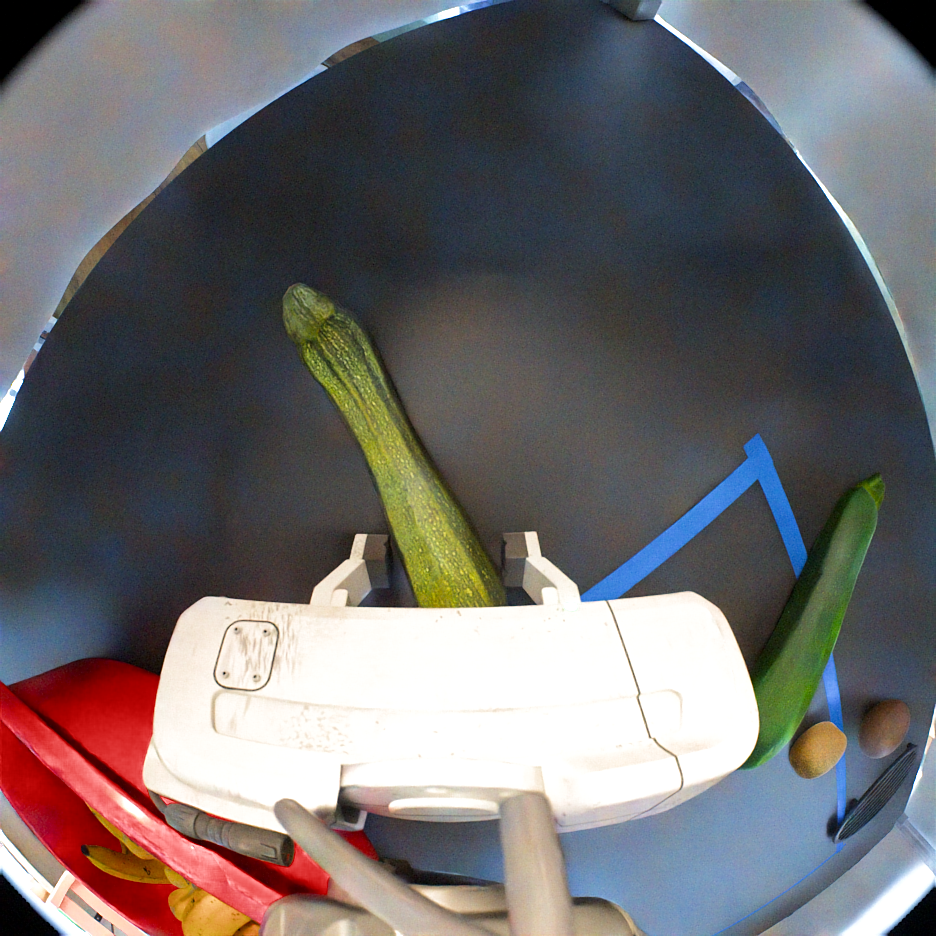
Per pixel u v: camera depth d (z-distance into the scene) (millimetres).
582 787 82
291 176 183
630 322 196
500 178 186
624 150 184
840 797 250
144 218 182
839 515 188
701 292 194
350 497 203
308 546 205
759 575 211
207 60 112
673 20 158
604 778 82
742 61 153
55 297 178
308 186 185
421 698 112
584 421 201
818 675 170
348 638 128
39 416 194
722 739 88
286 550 206
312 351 164
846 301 193
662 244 191
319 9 123
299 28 129
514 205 188
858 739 218
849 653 222
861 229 182
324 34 148
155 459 199
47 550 204
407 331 195
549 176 186
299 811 50
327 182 185
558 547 207
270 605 137
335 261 190
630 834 235
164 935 119
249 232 187
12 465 197
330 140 181
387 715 110
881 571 215
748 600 213
